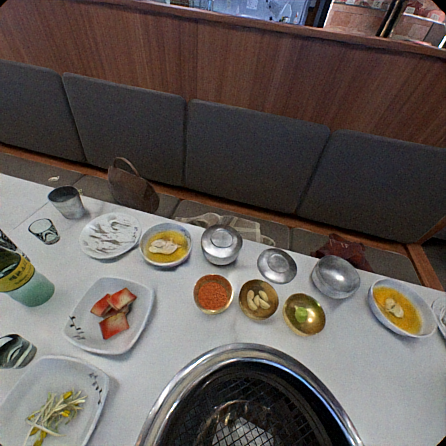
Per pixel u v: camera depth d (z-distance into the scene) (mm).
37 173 1117
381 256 963
